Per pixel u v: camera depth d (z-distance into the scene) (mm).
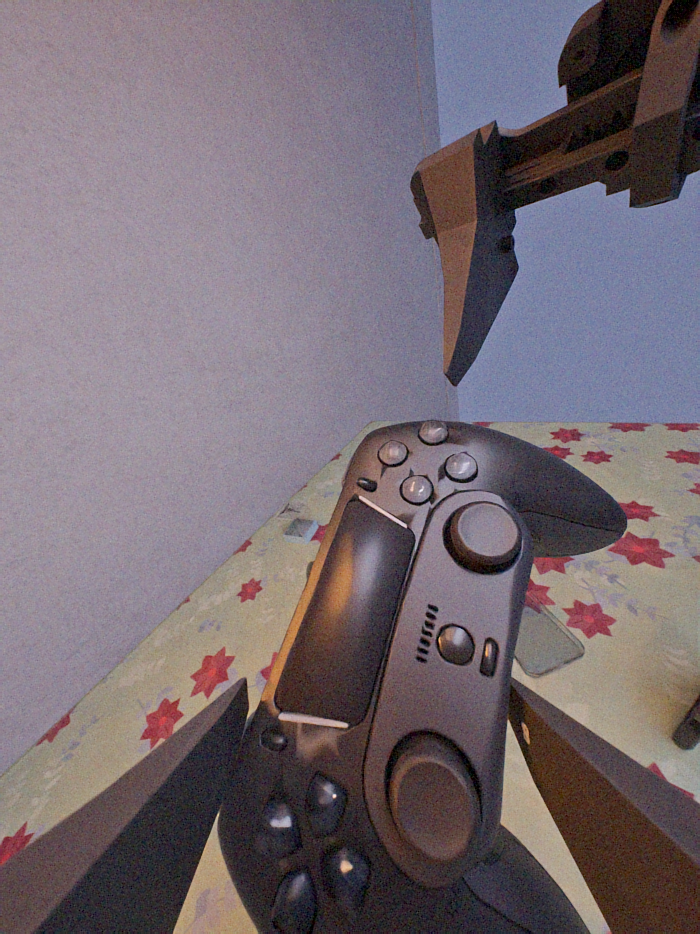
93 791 366
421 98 1474
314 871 67
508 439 107
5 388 497
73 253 545
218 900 271
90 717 444
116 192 585
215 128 721
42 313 522
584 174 107
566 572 428
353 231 1179
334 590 92
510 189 120
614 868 53
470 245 112
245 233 812
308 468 1115
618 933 53
